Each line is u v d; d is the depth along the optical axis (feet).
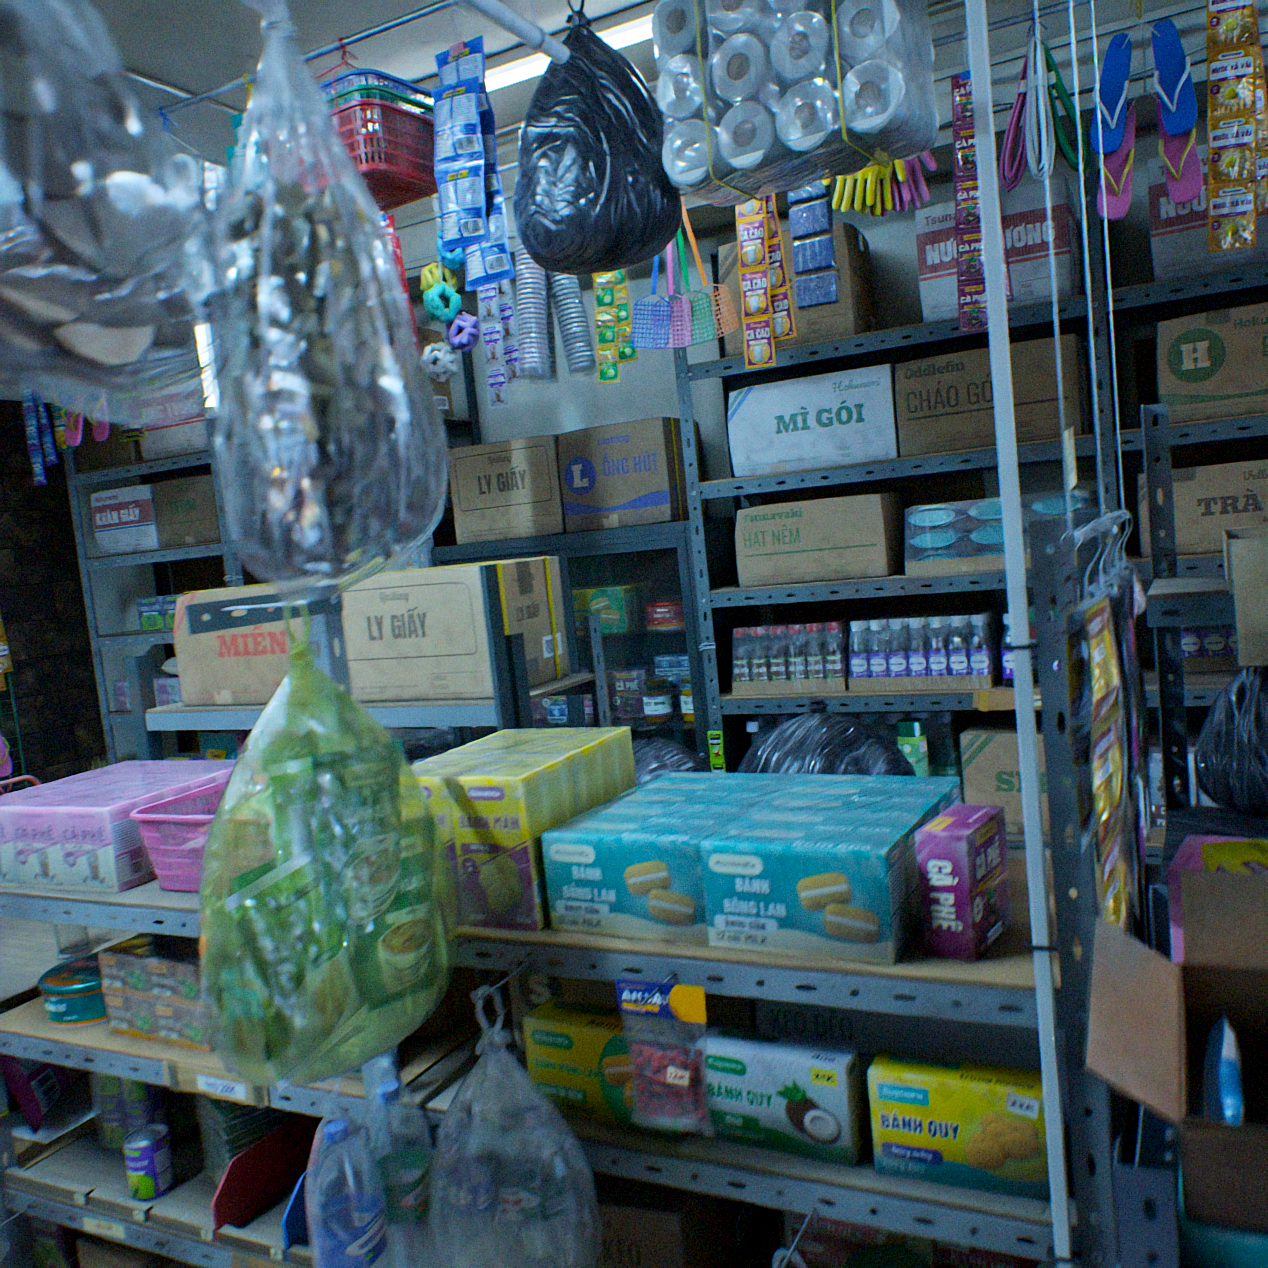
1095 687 2.940
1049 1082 3.901
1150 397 9.392
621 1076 4.940
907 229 10.118
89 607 14.049
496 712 6.638
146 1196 6.658
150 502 13.359
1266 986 2.883
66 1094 8.208
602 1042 4.968
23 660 14.980
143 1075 6.266
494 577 6.483
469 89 6.816
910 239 10.117
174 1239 6.327
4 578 14.798
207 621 4.598
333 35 8.172
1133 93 8.457
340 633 5.316
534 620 7.235
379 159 7.003
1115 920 3.027
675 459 10.486
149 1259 6.764
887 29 5.424
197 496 12.980
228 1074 5.925
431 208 11.321
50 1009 6.785
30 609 15.105
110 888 6.381
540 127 6.391
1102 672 2.972
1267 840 4.168
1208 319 8.166
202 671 7.930
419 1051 5.943
